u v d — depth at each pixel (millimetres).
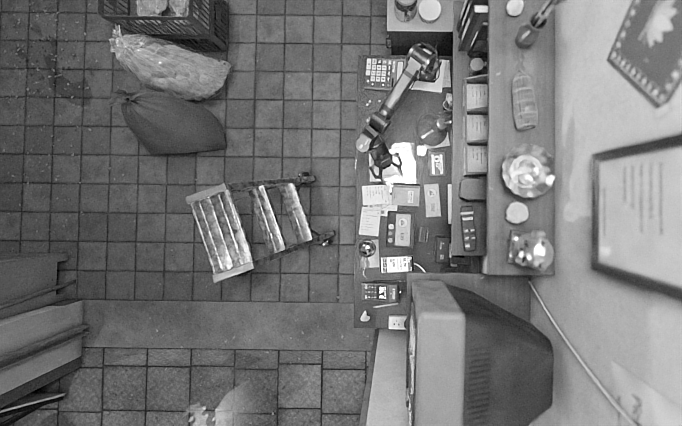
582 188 758
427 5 1477
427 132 1333
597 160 674
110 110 2429
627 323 606
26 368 2031
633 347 590
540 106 894
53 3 2449
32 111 2430
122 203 2412
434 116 1353
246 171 2416
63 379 2383
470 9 1049
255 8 2445
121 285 2398
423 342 716
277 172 2415
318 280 2396
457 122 1225
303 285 2395
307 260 2399
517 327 805
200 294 2395
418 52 1228
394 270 1620
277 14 2444
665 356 520
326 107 2426
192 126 2118
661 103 532
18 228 2410
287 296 2393
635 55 592
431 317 719
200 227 1653
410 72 1250
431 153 1639
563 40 854
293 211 2116
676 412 497
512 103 894
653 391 542
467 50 1224
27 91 2433
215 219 1653
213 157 2419
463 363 719
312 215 2407
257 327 2388
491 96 895
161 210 2410
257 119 2425
